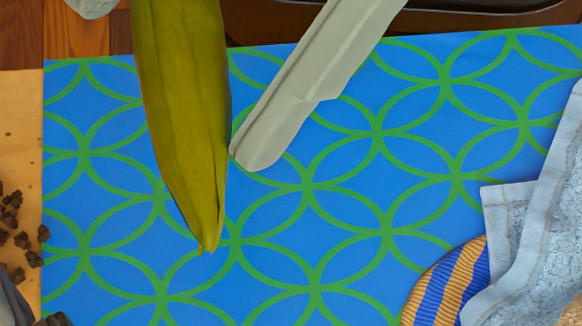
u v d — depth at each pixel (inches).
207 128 16.15
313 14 46.82
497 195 19.45
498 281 18.54
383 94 20.35
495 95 20.30
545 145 19.95
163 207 19.72
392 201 19.66
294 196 19.73
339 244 19.42
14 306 11.91
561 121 19.91
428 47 20.65
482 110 20.20
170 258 19.40
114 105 20.40
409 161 19.90
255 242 19.46
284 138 16.16
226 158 16.23
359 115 20.23
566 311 17.66
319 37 15.14
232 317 19.02
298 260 19.34
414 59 20.58
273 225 19.56
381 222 19.53
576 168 19.42
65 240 19.55
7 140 20.29
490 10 45.14
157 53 16.55
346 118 20.21
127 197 19.80
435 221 19.52
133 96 20.45
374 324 18.93
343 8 14.95
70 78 20.60
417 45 20.67
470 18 46.04
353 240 19.44
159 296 19.18
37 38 56.22
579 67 20.45
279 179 19.85
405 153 19.96
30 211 19.82
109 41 56.10
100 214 19.70
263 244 19.45
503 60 20.53
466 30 47.02
